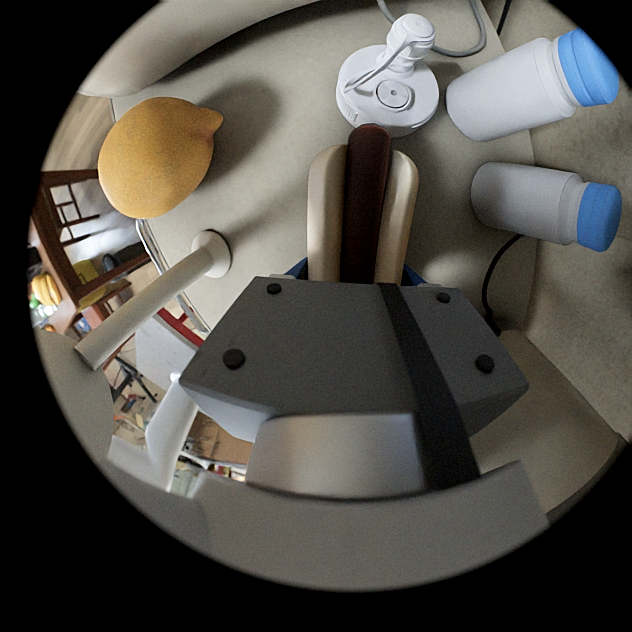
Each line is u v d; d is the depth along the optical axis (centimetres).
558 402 7.4
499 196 10.8
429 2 6.1
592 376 11.4
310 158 12.0
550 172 7.0
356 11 6.8
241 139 10.7
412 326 5.3
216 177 11.5
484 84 6.7
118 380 156.9
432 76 8.1
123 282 92.5
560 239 7.3
